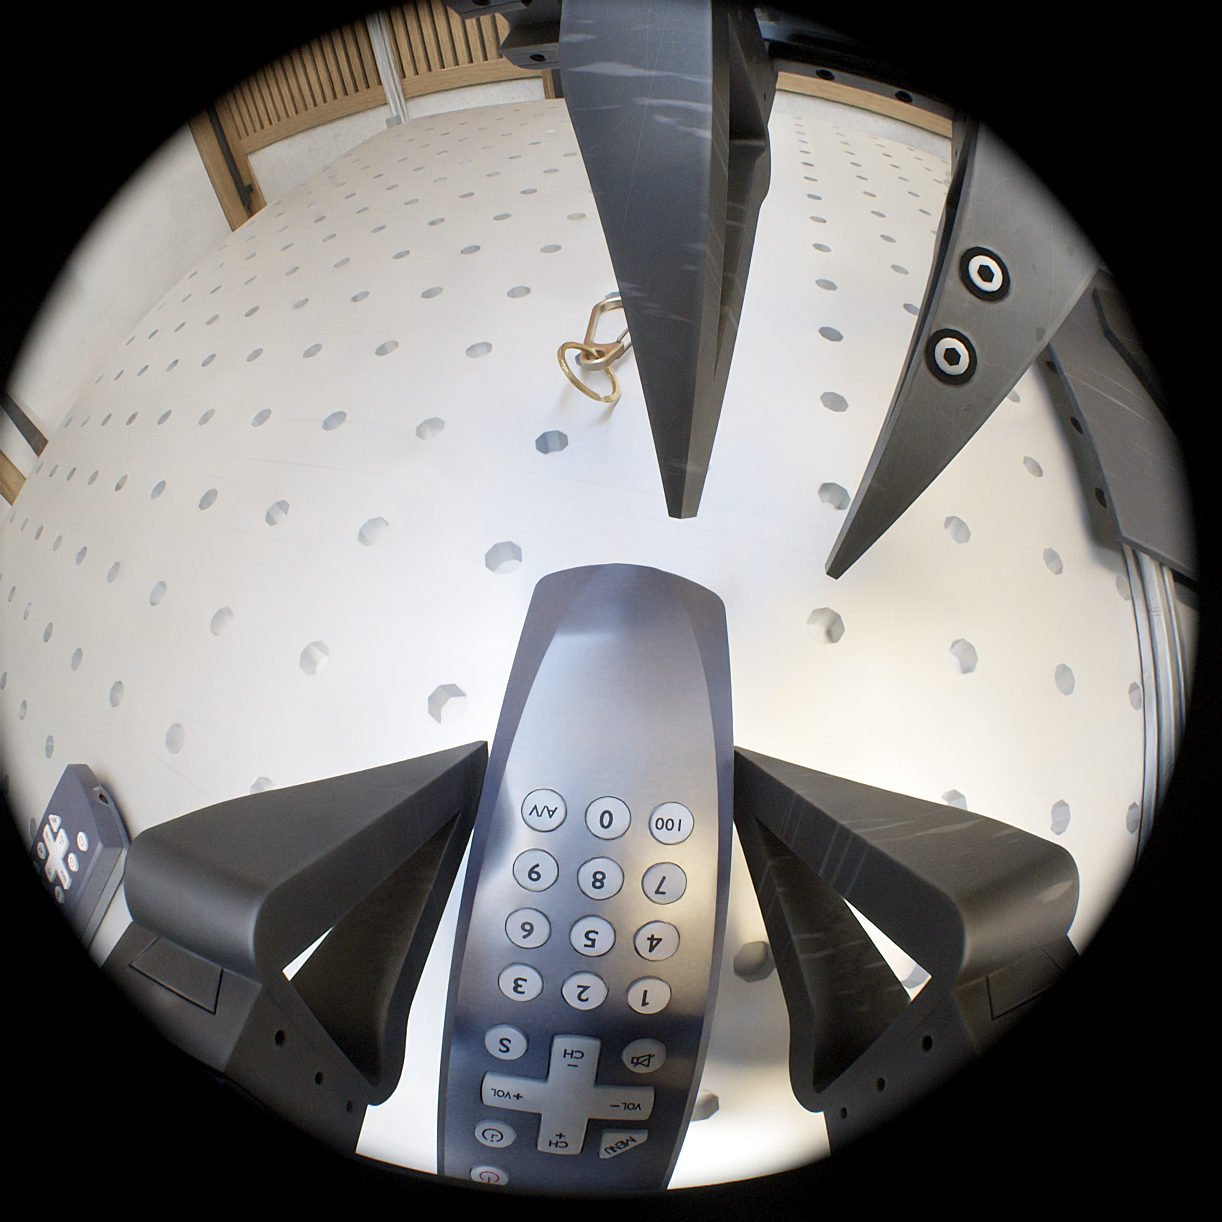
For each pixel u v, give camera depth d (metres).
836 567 0.062
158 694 0.173
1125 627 0.145
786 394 0.210
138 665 0.180
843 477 0.189
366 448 0.217
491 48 0.545
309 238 0.358
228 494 0.217
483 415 0.218
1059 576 0.160
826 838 0.065
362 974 0.063
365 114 0.684
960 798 0.135
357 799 0.067
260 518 0.207
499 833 0.092
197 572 0.198
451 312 0.259
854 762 0.143
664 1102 0.067
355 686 0.168
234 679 0.173
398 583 0.185
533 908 0.087
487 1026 0.075
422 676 0.168
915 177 0.367
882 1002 0.057
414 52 0.549
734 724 0.153
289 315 0.289
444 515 0.196
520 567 0.183
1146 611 0.137
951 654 0.165
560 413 0.214
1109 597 0.152
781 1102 0.095
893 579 0.168
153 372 0.297
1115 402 0.170
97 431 0.279
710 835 0.092
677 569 0.177
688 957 0.081
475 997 0.077
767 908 0.081
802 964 0.065
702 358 0.060
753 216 0.070
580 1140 0.061
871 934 0.118
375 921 0.072
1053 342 0.191
